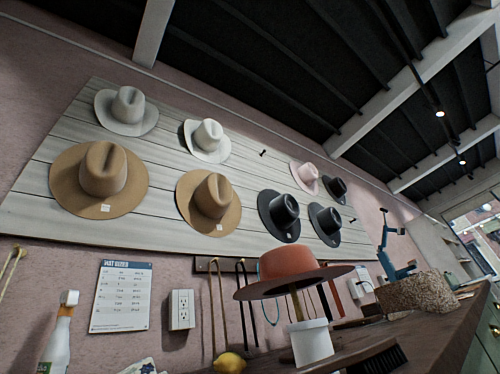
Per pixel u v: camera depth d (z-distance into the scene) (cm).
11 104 69.7
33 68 85.7
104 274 57.3
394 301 59.0
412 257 230.6
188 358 56.5
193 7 137.6
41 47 96.5
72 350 43.5
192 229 83.4
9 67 78.1
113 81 114.1
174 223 80.3
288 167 169.9
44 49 97.0
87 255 58.1
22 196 54.5
